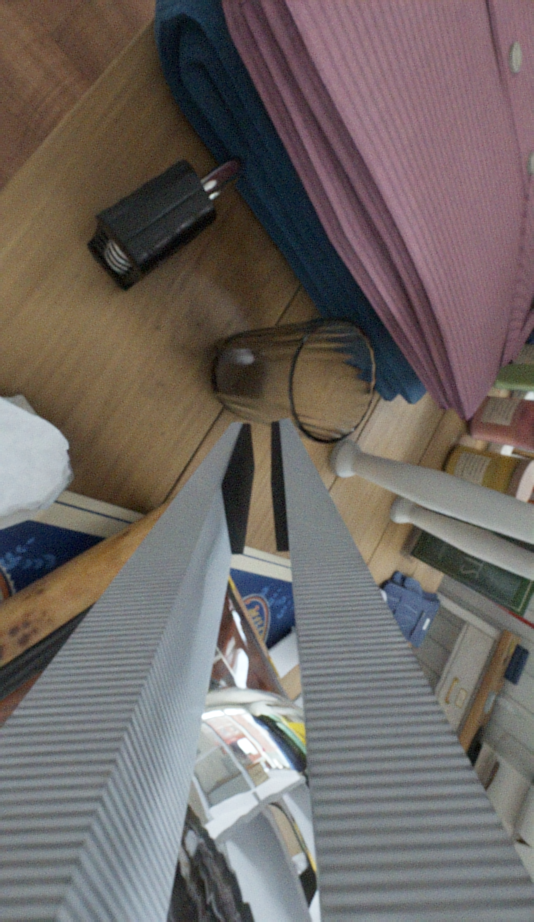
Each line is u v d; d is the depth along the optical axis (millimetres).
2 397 152
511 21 163
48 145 141
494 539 333
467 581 420
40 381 159
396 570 477
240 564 274
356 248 169
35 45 633
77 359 167
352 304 230
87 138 149
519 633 1497
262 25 117
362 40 115
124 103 154
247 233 208
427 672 1651
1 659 124
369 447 355
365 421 339
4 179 650
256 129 163
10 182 137
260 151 168
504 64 166
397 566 476
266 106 136
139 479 202
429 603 557
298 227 194
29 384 157
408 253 171
